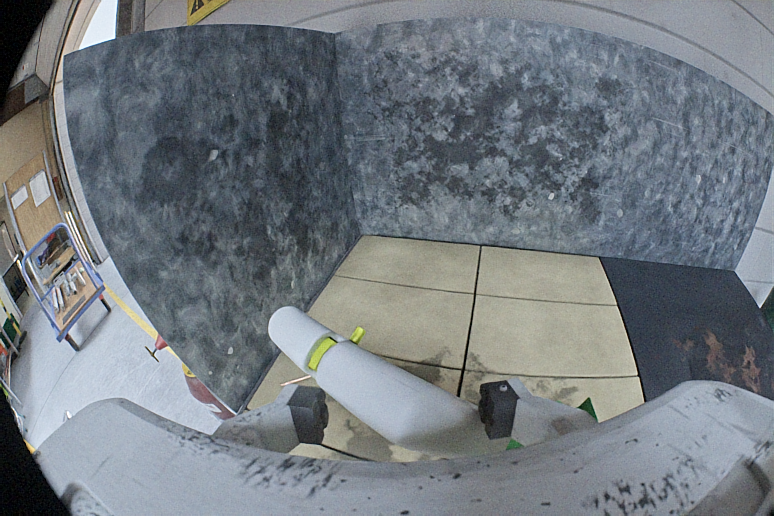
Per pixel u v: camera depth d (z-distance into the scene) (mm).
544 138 371
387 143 435
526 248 481
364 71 373
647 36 243
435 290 408
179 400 914
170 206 165
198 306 201
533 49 301
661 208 364
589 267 427
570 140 360
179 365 1098
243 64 205
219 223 224
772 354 160
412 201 484
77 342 949
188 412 874
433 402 71
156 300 154
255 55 216
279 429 69
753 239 323
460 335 336
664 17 207
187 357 182
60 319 780
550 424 69
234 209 242
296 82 296
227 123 210
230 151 223
